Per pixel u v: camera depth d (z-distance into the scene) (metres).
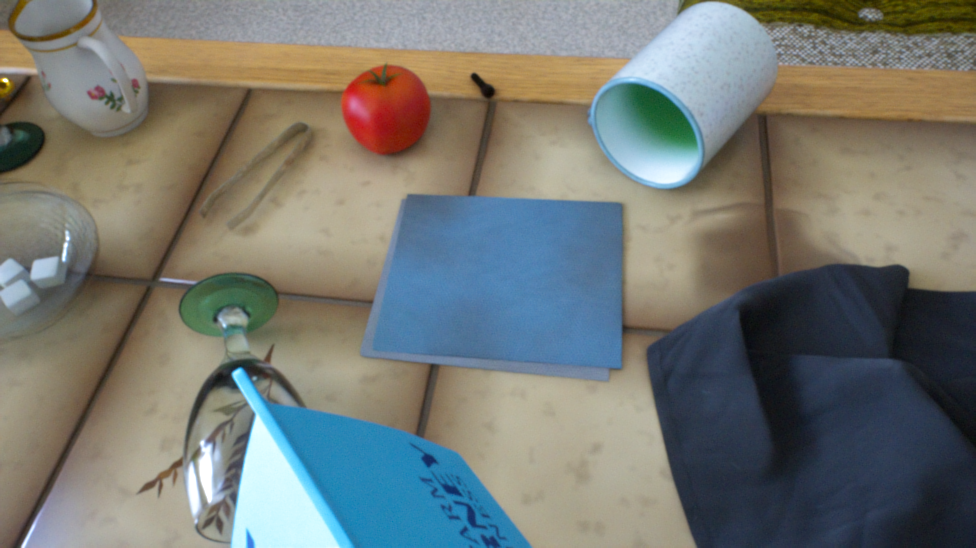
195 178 0.532
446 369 0.425
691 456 0.382
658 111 0.522
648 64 0.444
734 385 0.387
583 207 0.486
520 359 0.422
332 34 1.570
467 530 0.167
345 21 1.594
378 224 0.494
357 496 0.139
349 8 1.621
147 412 0.423
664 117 0.522
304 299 0.465
